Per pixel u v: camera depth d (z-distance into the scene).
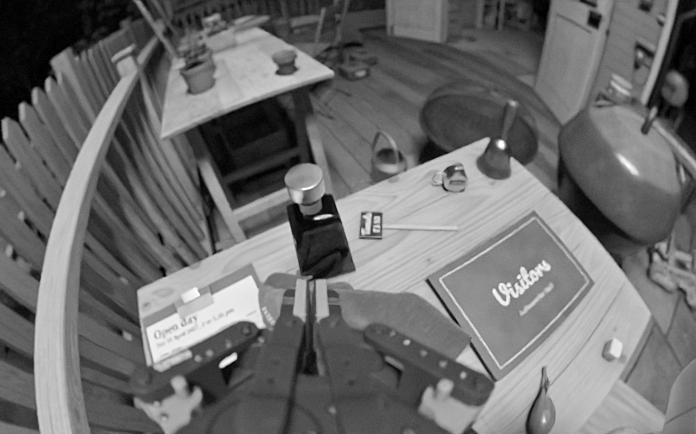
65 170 0.624
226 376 0.099
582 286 0.332
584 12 1.092
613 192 0.427
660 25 0.635
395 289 0.394
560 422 0.222
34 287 0.356
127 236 1.025
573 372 0.264
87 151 0.426
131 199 1.163
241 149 1.345
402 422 0.066
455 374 0.083
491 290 0.359
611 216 0.439
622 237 0.443
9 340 0.214
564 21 1.391
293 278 0.384
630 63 1.096
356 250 0.441
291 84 0.850
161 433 0.552
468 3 3.388
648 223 0.367
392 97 2.141
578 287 0.333
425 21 2.946
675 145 0.443
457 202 0.484
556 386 0.259
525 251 0.390
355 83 2.352
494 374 0.284
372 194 0.512
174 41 2.396
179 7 2.722
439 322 0.346
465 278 0.377
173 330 0.366
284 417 0.059
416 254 0.427
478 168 0.531
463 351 0.325
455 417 0.071
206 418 0.060
